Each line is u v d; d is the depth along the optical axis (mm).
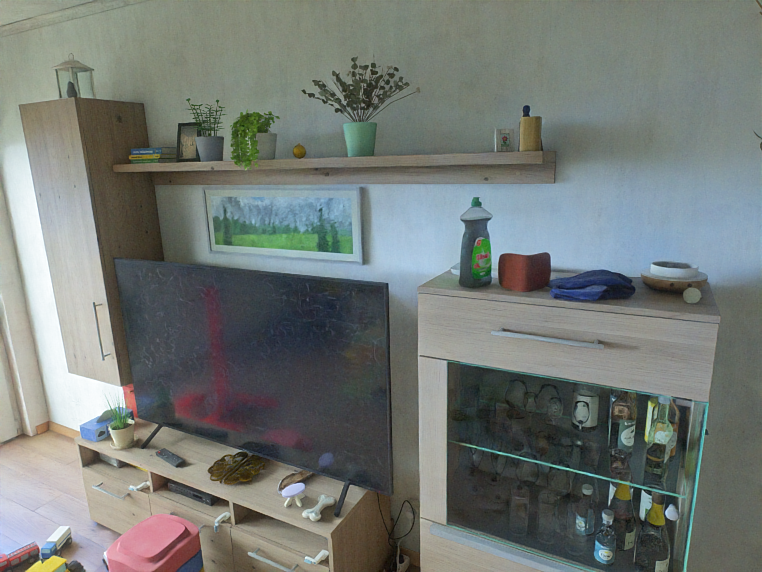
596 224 1679
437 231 1946
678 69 1483
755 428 1596
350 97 1883
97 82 2642
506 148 1675
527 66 1669
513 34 1667
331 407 1980
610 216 1654
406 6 1810
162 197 2608
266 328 2047
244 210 2350
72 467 3187
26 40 2834
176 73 2378
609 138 1605
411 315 2082
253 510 2228
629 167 1597
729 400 1613
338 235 2141
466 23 1728
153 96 2479
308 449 2089
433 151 1883
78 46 2648
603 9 1536
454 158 1622
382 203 2029
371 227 2077
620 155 1601
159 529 2086
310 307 1918
